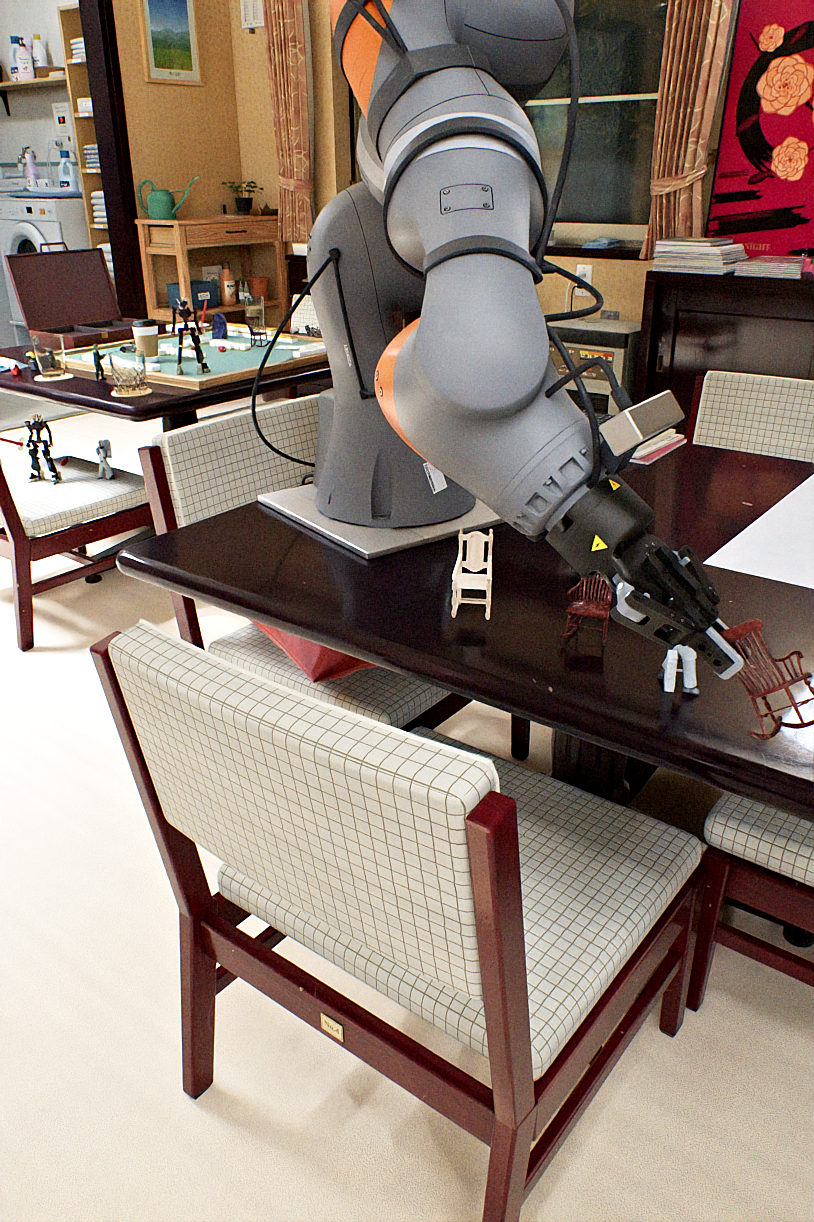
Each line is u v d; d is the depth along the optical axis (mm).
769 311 3085
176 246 4296
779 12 3095
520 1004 767
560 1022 899
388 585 1165
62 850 1607
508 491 723
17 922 1453
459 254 695
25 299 2786
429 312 690
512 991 746
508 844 670
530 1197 1058
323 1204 1052
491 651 1003
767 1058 1220
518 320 684
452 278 691
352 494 1329
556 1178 1077
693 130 3252
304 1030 1266
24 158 5819
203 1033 1147
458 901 713
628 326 3537
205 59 4493
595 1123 1139
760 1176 1078
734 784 813
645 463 1633
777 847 1132
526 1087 829
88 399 2157
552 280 3939
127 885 1527
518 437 708
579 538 718
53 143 5685
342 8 815
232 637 1639
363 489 1321
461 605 1110
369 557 1240
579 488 720
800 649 1001
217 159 4688
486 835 646
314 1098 1173
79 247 5171
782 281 2996
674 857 1107
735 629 708
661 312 3311
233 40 4571
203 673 808
